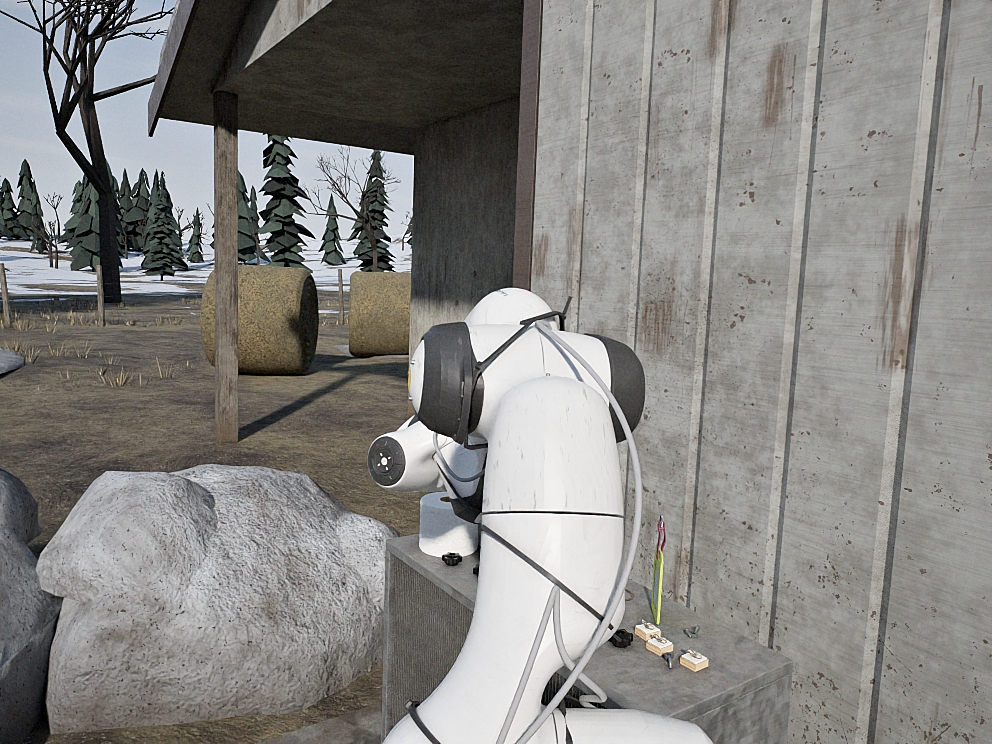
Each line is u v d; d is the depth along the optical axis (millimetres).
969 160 1229
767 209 1552
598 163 1978
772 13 1527
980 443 1229
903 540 1340
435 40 3960
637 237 1875
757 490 1595
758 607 1603
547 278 2175
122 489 2312
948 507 1274
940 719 1297
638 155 1856
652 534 1857
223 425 5523
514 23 3656
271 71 4687
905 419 1333
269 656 2158
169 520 2183
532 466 526
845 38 1399
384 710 1555
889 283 1346
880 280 1359
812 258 1470
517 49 4060
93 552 2163
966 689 1260
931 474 1296
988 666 1230
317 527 2536
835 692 1460
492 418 586
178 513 2233
